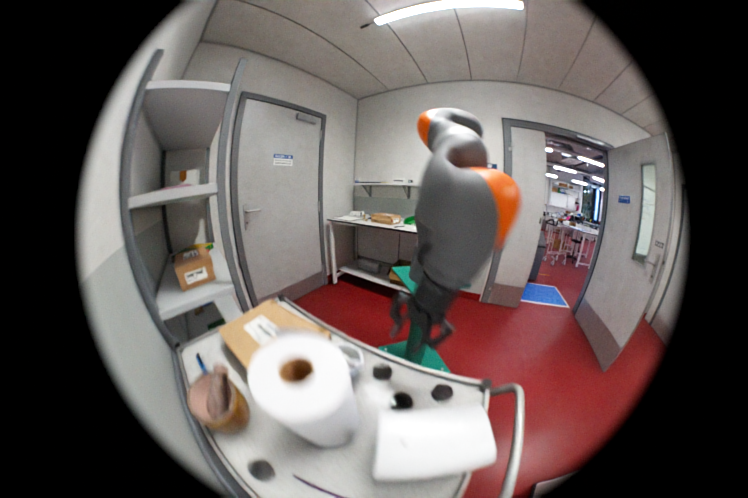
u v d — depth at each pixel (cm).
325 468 9.2
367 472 9.5
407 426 12.7
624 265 45.9
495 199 19.1
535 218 135.4
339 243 237.8
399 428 12.5
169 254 58.9
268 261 144.9
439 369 99.0
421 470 6.1
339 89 175.6
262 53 75.0
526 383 66.1
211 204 90.9
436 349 120.4
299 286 182.1
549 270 245.6
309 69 123.2
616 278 54.6
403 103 180.8
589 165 360.2
